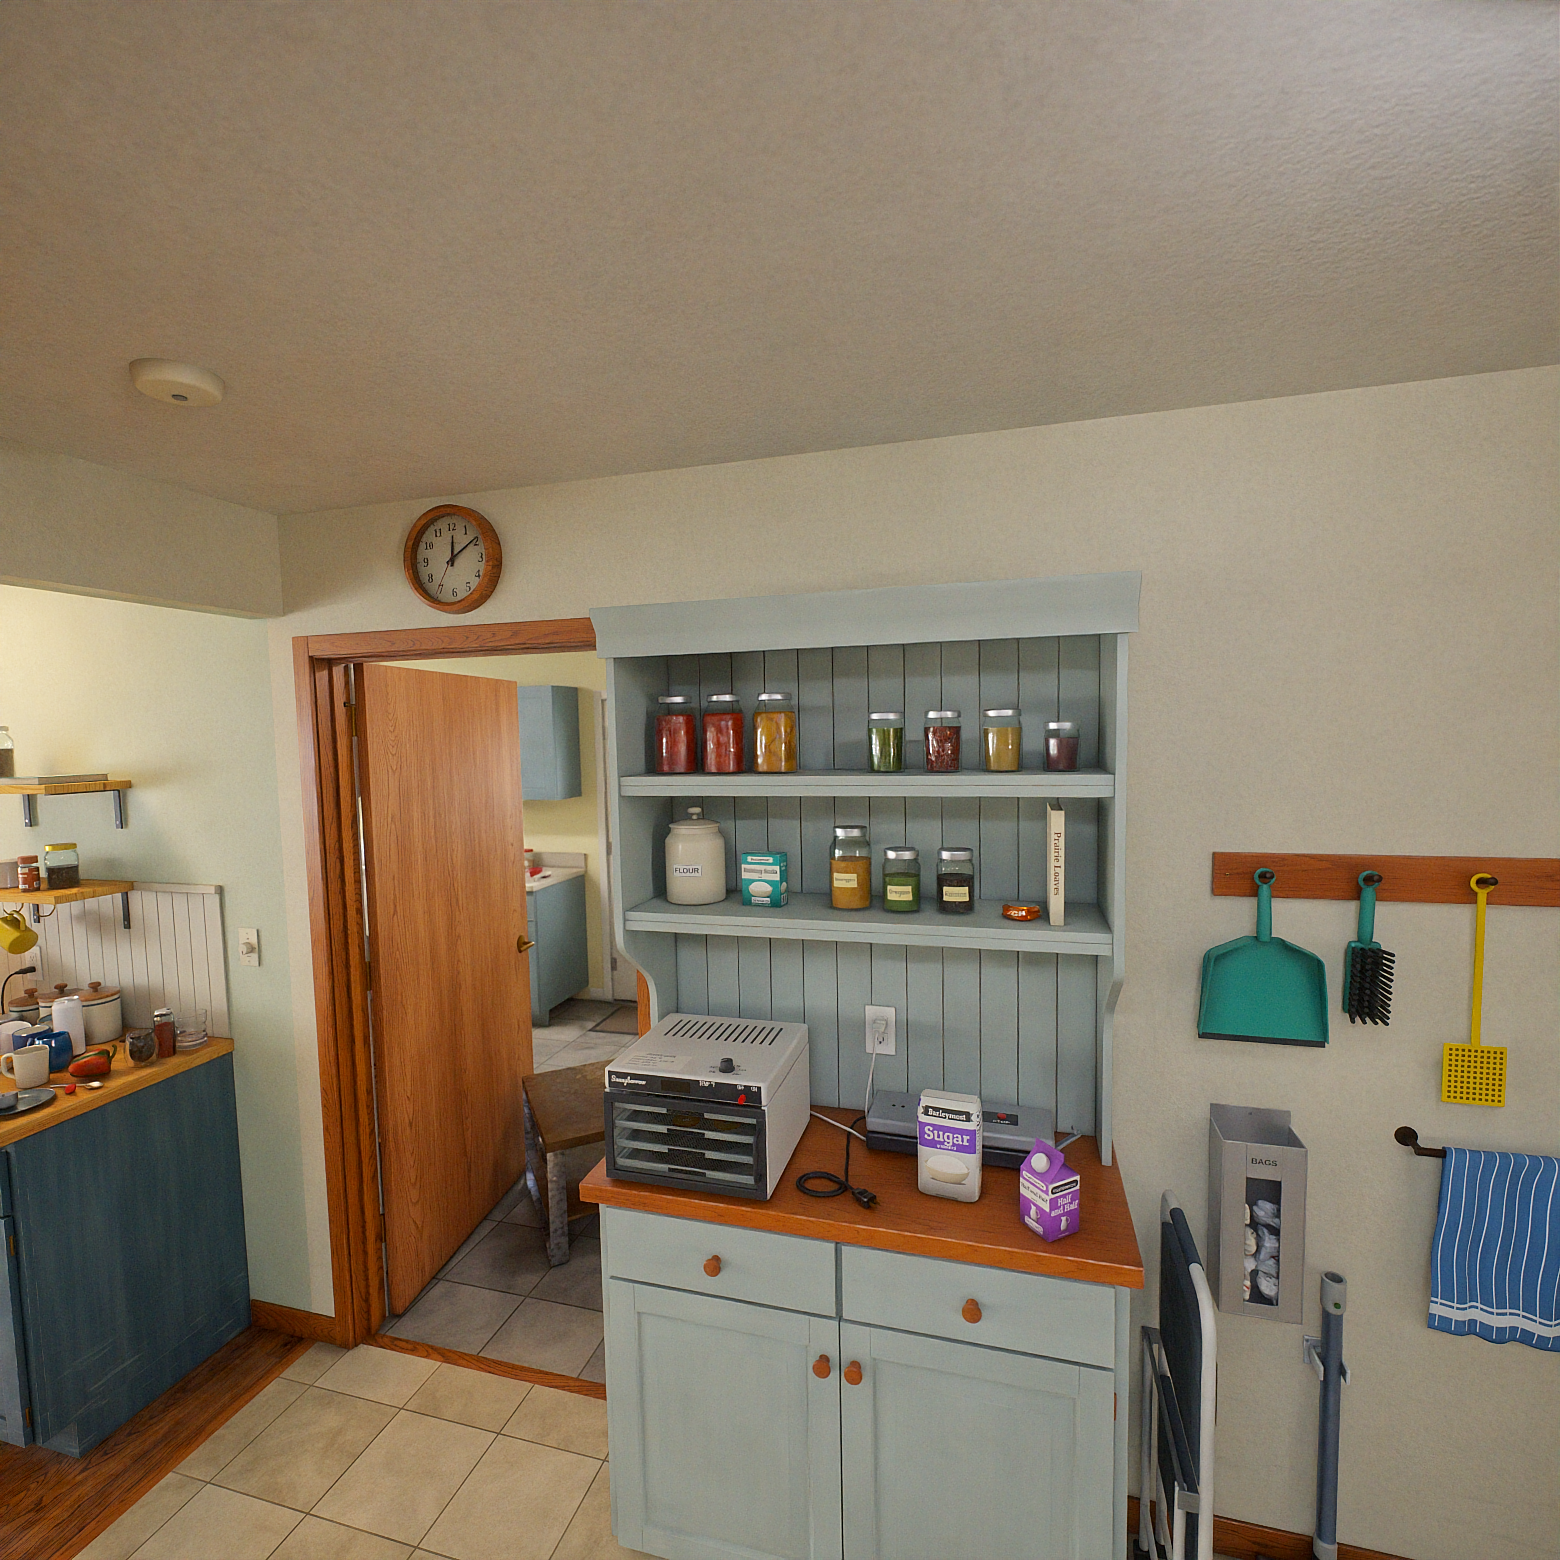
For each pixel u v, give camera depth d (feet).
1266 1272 5.376
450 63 2.484
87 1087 6.903
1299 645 5.247
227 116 2.676
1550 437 4.807
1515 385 4.834
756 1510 5.261
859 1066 6.231
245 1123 8.103
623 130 2.774
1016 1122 5.515
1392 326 4.268
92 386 4.671
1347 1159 5.397
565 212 3.202
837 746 6.088
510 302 3.858
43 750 8.491
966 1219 4.843
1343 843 5.263
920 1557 4.970
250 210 3.152
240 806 7.808
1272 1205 5.361
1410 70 2.585
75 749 8.361
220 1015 8.042
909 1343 4.881
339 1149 7.734
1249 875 5.377
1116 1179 5.237
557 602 6.702
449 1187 9.194
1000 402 5.165
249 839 7.809
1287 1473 5.650
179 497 6.553
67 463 5.775
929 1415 4.884
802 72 2.544
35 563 5.586
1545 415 4.805
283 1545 5.984
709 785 5.459
